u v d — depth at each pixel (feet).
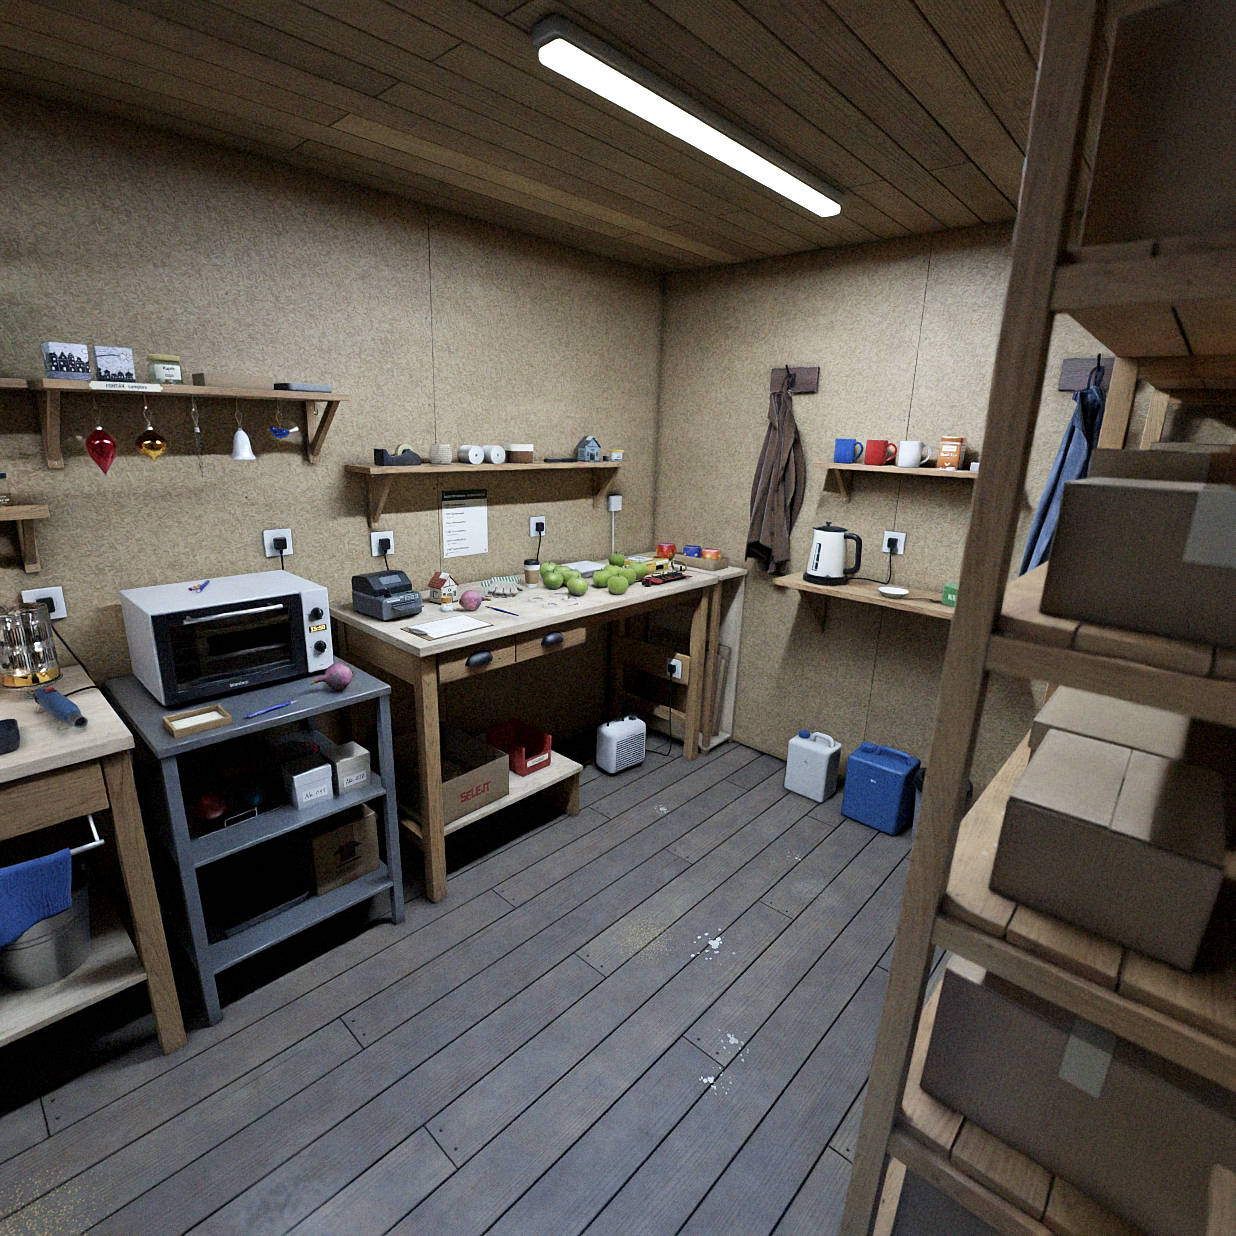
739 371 9.802
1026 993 3.066
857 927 6.956
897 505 8.591
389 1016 5.716
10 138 4.857
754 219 7.534
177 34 4.099
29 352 5.206
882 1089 3.227
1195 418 6.441
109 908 5.699
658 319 10.509
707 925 6.928
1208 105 2.067
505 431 8.795
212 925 5.961
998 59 4.120
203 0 3.757
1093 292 2.151
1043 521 7.134
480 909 7.054
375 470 6.959
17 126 4.870
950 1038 3.257
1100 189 2.297
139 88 4.794
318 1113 4.860
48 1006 4.702
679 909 7.156
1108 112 2.242
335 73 4.573
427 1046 5.446
